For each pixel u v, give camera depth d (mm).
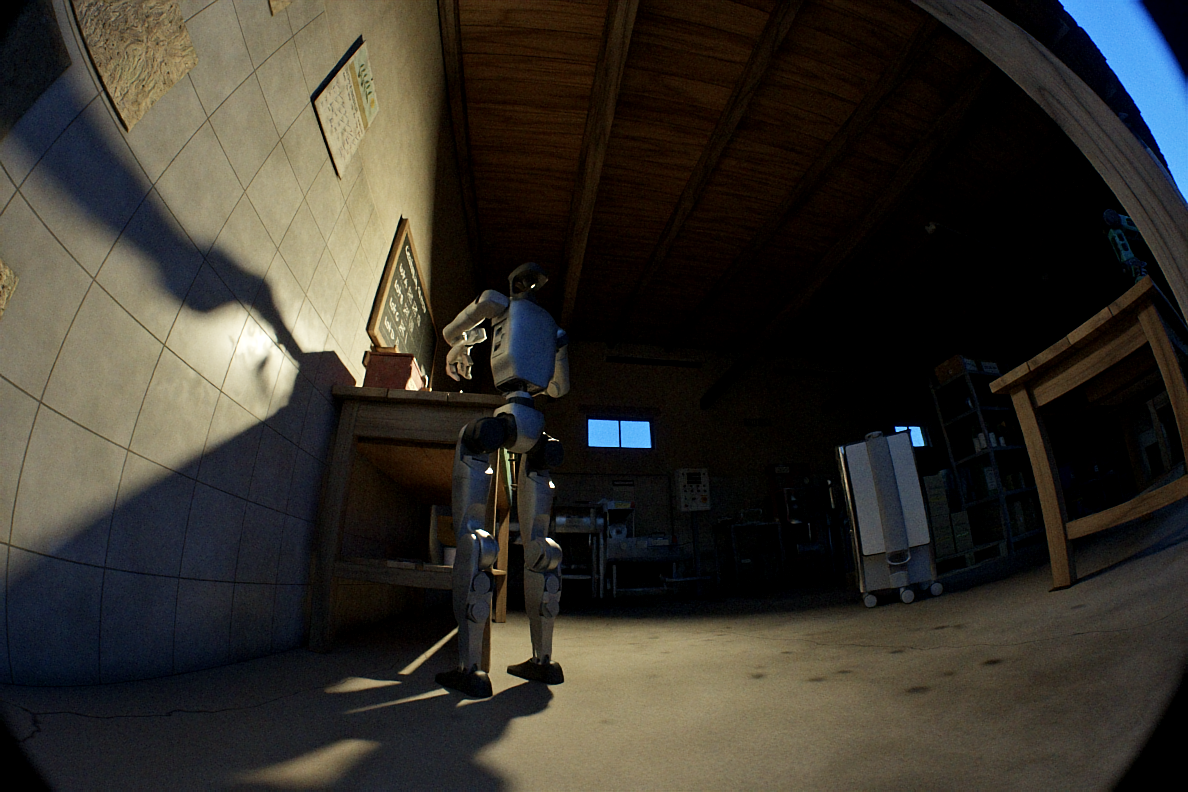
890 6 1523
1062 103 596
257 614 804
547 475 1278
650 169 3148
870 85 2096
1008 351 4720
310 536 1139
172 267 555
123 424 459
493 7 1854
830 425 6487
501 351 1252
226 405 755
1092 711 174
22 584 208
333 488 1193
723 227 3813
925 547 1619
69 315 338
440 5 1707
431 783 385
